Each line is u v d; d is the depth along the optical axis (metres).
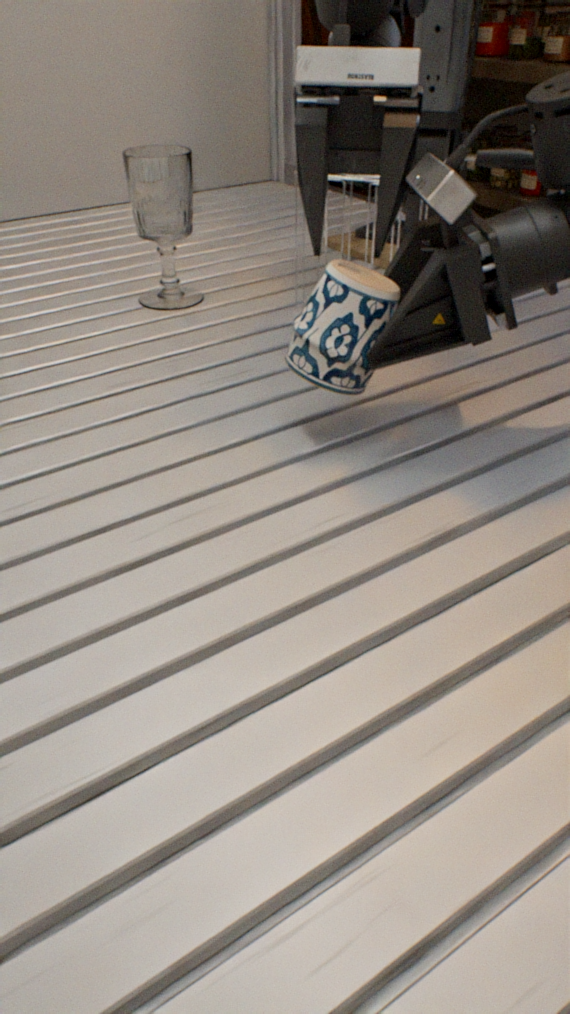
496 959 0.288
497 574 0.481
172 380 0.707
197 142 1.296
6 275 0.964
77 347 0.773
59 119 1.156
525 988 0.280
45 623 0.441
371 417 0.645
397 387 0.695
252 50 1.274
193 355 0.754
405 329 0.557
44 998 0.278
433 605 0.454
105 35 1.137
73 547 0.500
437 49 0.866
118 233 1.120
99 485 0.561
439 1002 0.276
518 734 0.375
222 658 0.417
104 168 1.229
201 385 0.698
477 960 0.288
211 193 1.325
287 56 1.272
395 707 0.389
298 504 0.539
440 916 0.302
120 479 0.569
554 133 0.498
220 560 0.488
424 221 0.604
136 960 0.289
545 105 0.490
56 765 0.361
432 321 0.554
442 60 0.870
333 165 0.644
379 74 0.541
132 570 0.480
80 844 0.328
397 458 0.593
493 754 0.369
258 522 0.521
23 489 0.558
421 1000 0.277
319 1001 0.277
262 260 1.007
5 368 0.732
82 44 1.125
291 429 0.629
